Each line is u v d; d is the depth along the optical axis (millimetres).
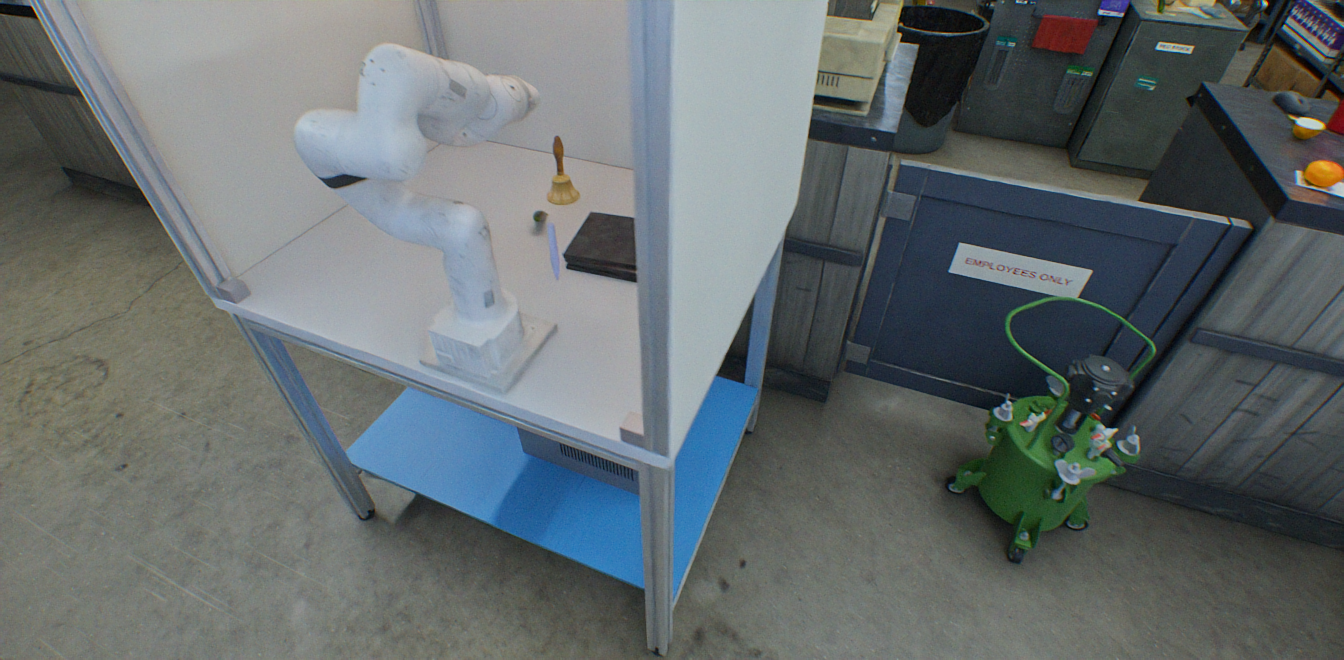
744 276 1089
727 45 661
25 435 1999
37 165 3485
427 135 865
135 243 2862
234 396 2132
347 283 1248
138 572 1646
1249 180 1391
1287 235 1273
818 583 1628
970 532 1737
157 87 1041
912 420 2048
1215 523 1750
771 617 1562
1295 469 1588
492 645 1510
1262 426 1553
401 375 1134
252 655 1489
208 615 1561
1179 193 1723
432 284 1245
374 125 712
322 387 2165
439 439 1707
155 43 1020
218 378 2198
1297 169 1334
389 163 723
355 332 1136
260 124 1229
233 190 1212
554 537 1484
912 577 1639
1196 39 2845
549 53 1496
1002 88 3520
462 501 1558
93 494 1831
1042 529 1642
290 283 1249
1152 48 2932
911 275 1749
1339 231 1230
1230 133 1523
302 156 763
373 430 1730
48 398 2124
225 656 1486
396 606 1582
